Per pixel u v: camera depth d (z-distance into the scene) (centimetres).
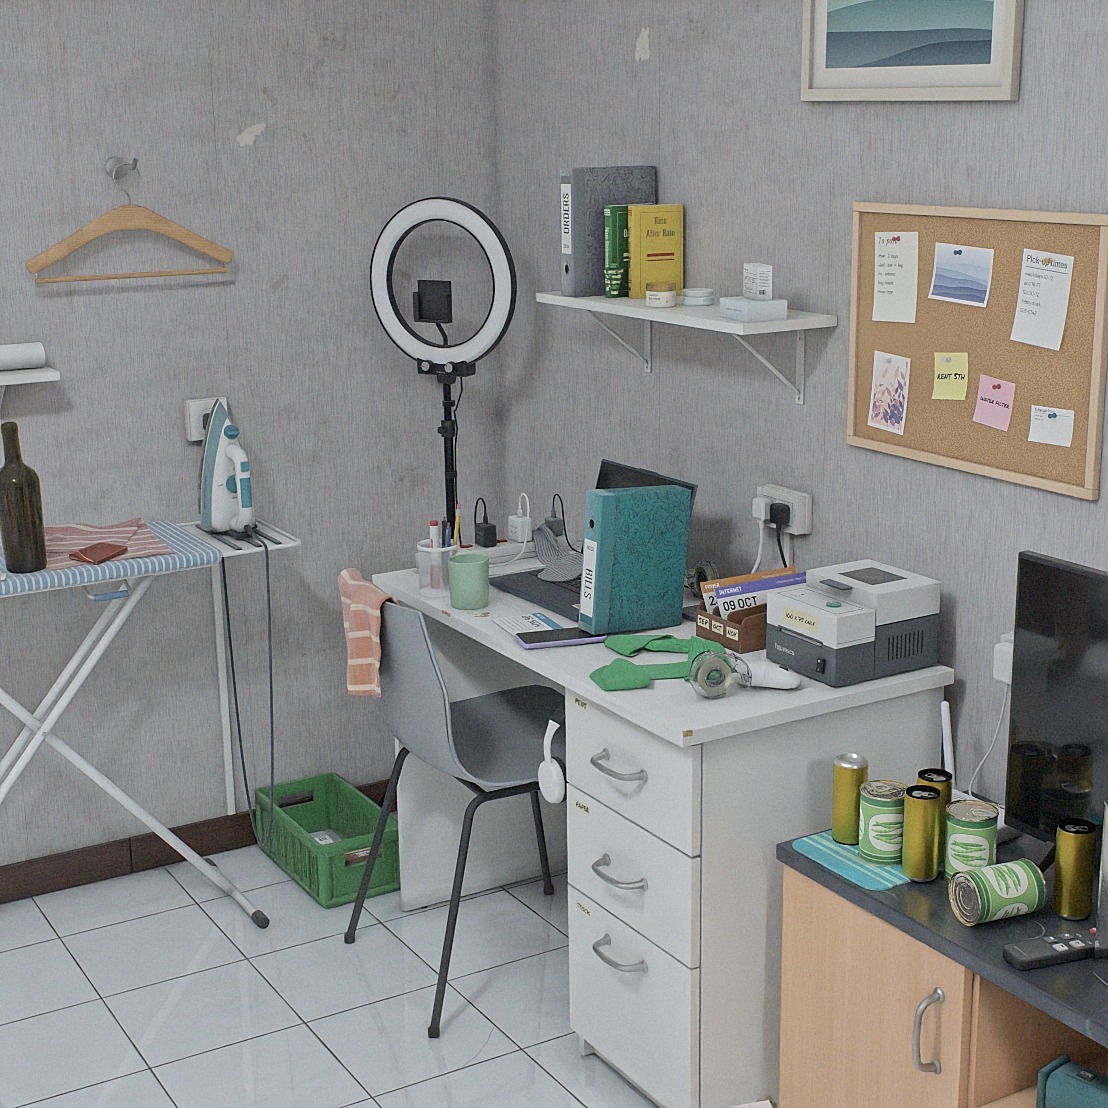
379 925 362.7
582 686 282.1
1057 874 239.7
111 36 350.6
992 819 247.7
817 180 303.0
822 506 314.5
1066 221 253.4
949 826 250.1
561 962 345.5
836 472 309.7
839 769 262.5
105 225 350.0
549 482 399.9
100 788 382.9
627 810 280.7
